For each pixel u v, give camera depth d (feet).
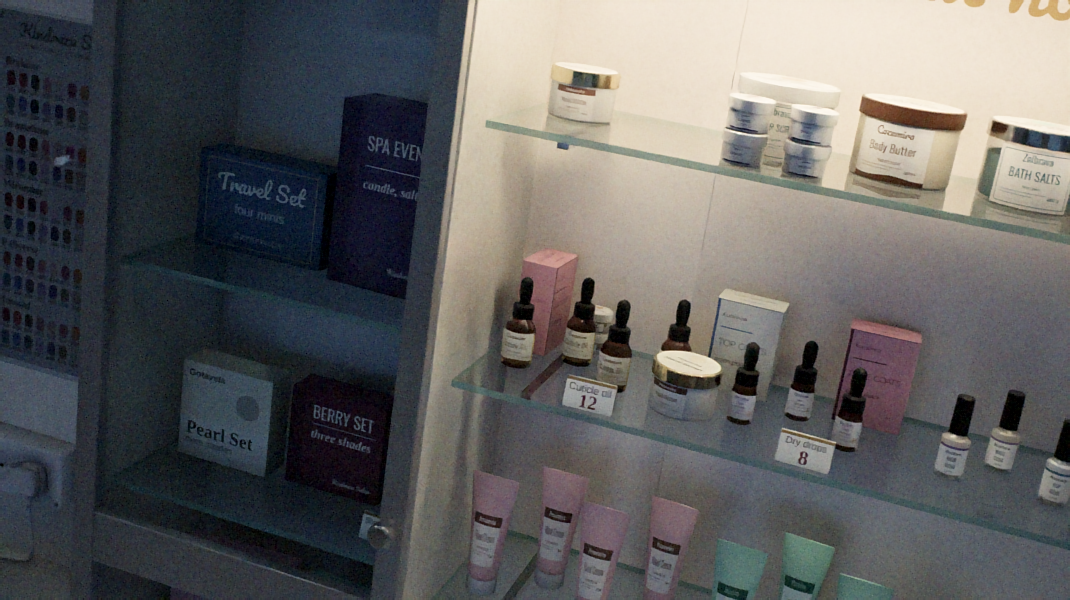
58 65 5.128
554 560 4.457
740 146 3.580
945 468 3.771
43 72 5.160
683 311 4.139
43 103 5.194
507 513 4.314
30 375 5.563
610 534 4.199
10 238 5.410
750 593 4.078
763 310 4.141
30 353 5.518
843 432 3.867
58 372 5.507
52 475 5.472
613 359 4.048
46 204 5.306
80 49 5.076
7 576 5.590
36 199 5.317
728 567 4.089
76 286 5.352
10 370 5.594
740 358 4.205
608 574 4.223
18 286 5.455
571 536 4.455
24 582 5.564
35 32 5.128
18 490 5.436
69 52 5.096
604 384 3.892
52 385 5.535
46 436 5.589
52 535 5.734
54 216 5.307
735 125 3.577
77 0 5.043
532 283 4.132
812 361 4.041
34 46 5.145
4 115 5.273
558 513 4.433
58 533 5.719
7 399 5.638
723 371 4.236
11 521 5.797
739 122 3.567
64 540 5.717
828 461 3.694
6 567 5.658
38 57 5.151
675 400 3.917
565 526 4.435
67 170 5.231
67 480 5.509
